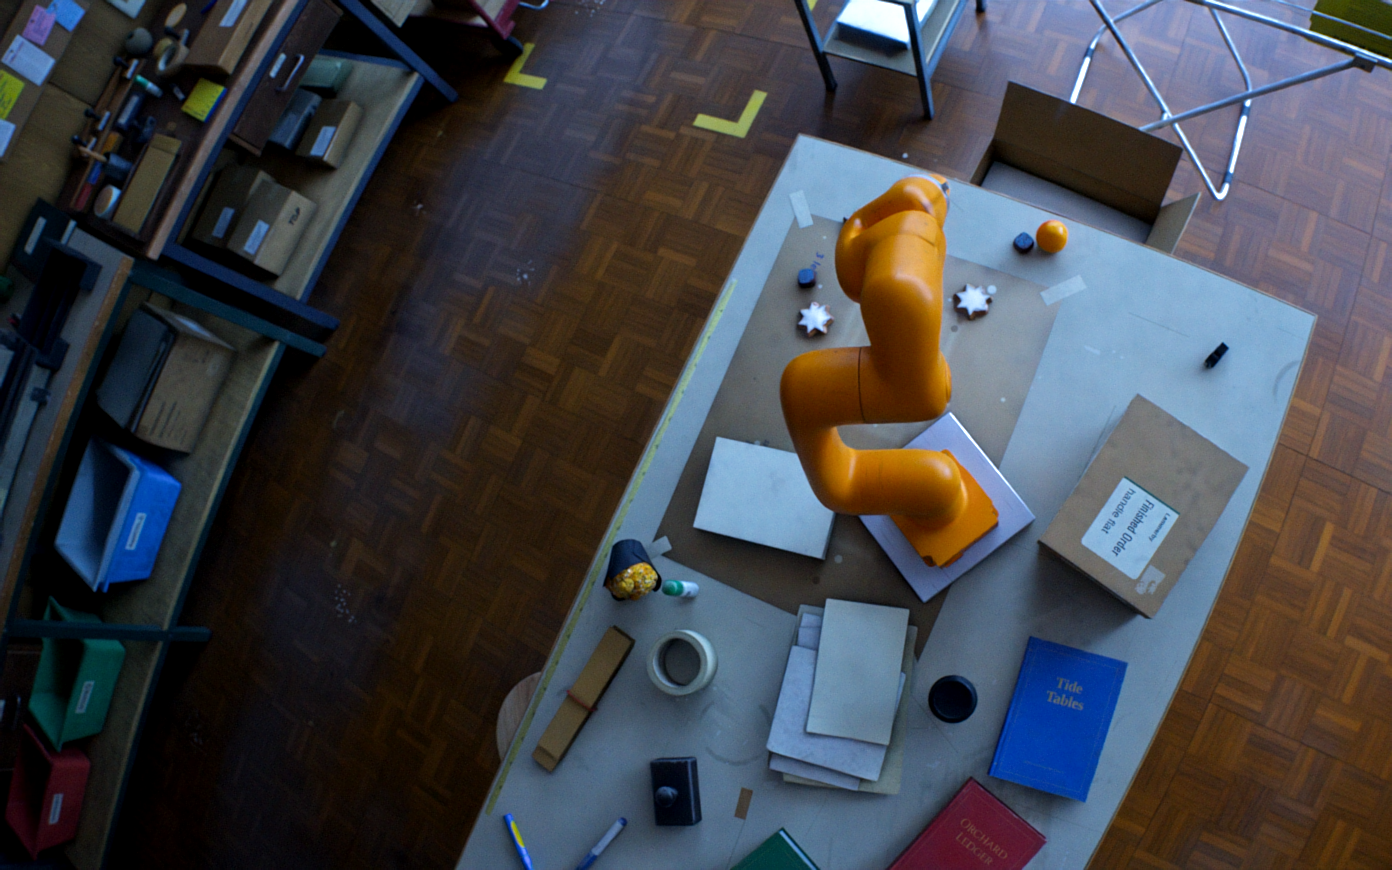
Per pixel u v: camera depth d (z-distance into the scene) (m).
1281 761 1.673
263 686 2.518
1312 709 1.670
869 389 0.824
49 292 1.888
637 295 2.331
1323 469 1.746
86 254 1.889
